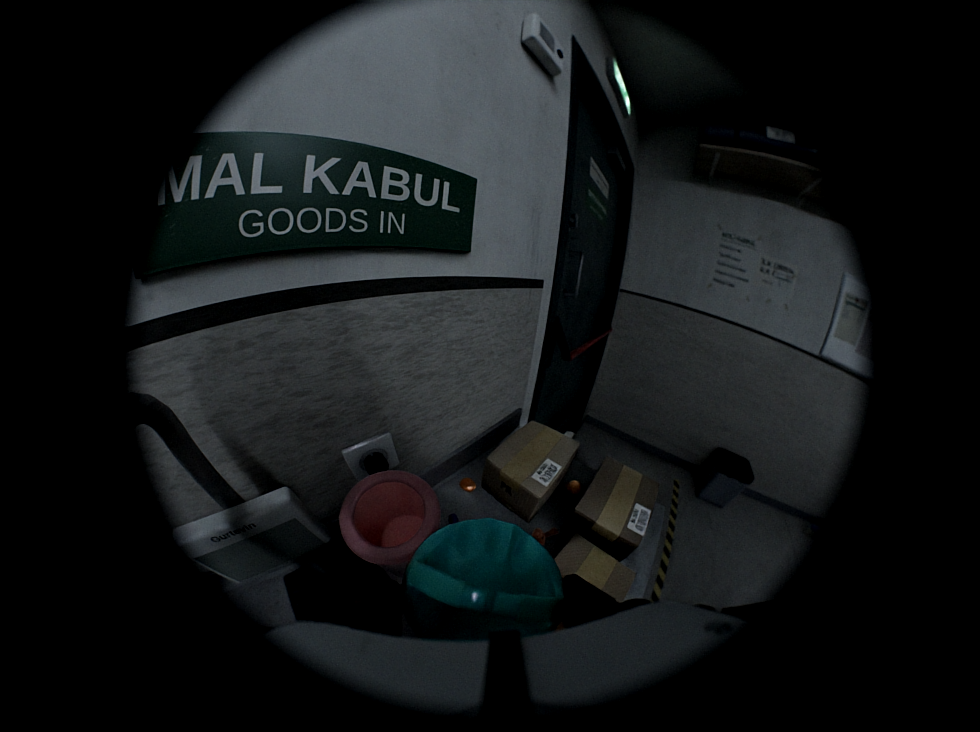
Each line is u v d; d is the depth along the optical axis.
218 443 0.104
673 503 0.966
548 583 0.062
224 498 0.072
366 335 0.233
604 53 0.328
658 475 1.212
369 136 0.140
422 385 0.327
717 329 0.967
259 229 0.101
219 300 0.094
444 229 0.253
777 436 0.685
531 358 0.580
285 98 0.059
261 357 0.140
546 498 0.365
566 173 0.419
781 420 0.669
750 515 0.670
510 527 0.091
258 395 0.142
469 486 0.413
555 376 0.973
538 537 0.300
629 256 1.275
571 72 0.279
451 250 0.276
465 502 0.385
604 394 1.660
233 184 0.066
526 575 0.066
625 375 1.503
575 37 0.218
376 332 0.243
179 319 0.064
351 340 0.220
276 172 0.091
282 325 0.152
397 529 0.234
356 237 0.177
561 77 0.271
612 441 1.594
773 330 0.687
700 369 1.092
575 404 1.569
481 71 0.169
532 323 0.524
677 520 0.844
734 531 0.627
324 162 0.118
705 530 0.718
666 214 1.006
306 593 0.125
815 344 0.470
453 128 0.199
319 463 0.215
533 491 0.315
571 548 0.237
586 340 1.204
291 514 0.112
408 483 0.223
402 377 0.294
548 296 0.543
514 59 0.183
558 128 0.341
